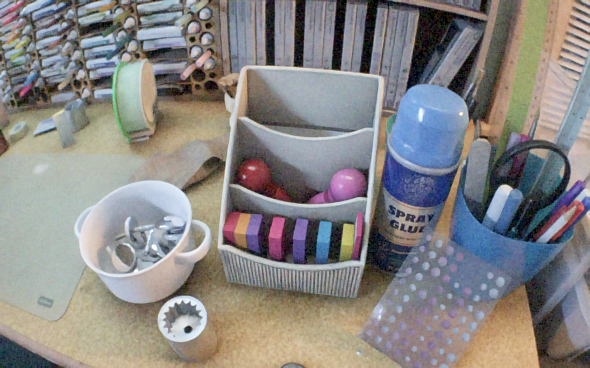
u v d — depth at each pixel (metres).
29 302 0.329
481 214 0.378
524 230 0.367
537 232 0.328
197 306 0.308
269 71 0.339
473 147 0.282
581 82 0.252
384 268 0.397
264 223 0.377
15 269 0.356
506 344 0.347
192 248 0.364
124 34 0.526
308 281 0.364
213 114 0.604
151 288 0.326
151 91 0.533
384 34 0.514
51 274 0.361
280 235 0.335
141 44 0.550
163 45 0.554
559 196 0.307
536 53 0.267
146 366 0.309
